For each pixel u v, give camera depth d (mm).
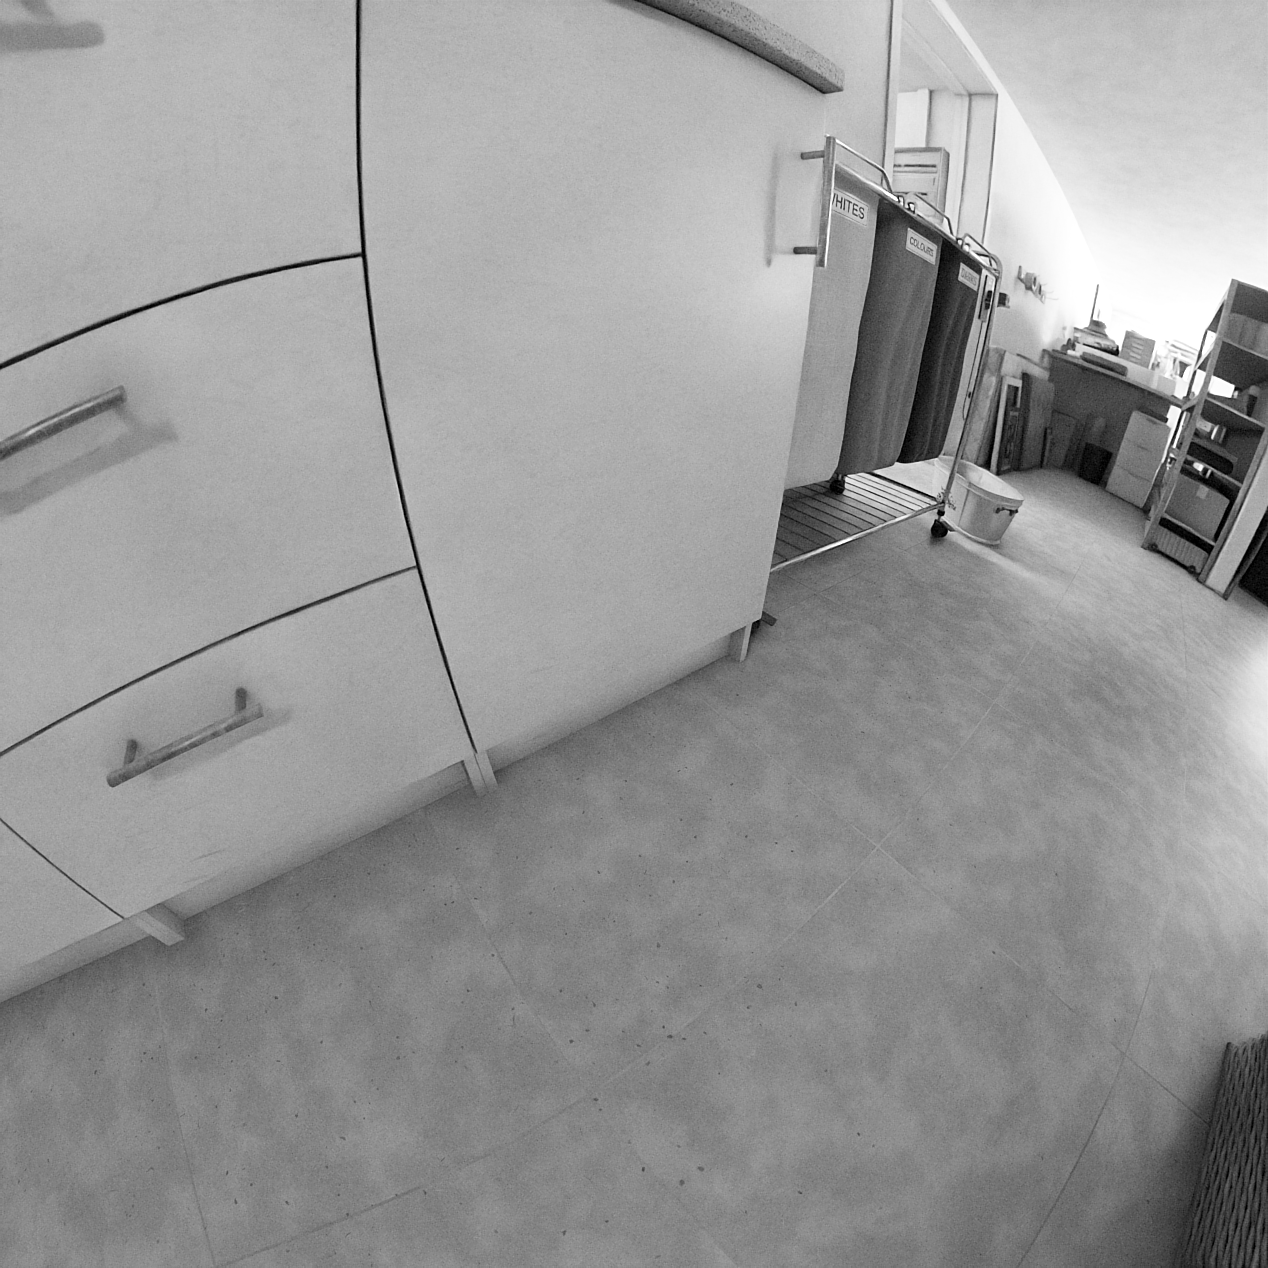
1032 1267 159
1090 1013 357
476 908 501
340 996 395
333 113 151
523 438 389
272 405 249
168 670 278
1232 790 575
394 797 563
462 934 474
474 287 289
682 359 437
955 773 667
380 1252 197
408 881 517
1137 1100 254
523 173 251
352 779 453
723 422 517
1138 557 1542
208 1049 303
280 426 260
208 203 142
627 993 437
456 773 613
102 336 143
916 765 681
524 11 155
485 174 237
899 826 598
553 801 626
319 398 268
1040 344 2436
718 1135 323
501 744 639
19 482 141
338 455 299
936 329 897
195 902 417
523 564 460
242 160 138
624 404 430
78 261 107
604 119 248
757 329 468
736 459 562
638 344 400
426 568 397
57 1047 218
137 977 332
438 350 303
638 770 673
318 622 354
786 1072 370
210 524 258
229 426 236
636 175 295
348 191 194
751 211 372
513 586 467
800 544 1270
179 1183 179
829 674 846
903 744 716
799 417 761
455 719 506
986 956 443
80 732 234
